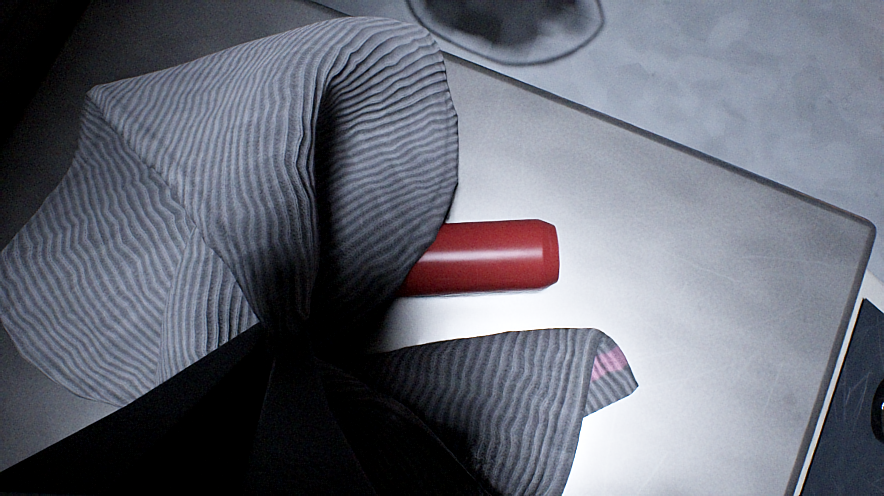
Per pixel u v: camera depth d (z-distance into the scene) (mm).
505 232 147
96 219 153
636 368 154
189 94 143
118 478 73
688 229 161
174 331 129
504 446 138
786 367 152
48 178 174
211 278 131
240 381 104
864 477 179
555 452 133
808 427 149
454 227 149
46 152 176
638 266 160
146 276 144
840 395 172
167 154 132
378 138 155
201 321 128
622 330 156
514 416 138
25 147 177
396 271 141
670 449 150
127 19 184
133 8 185
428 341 158
